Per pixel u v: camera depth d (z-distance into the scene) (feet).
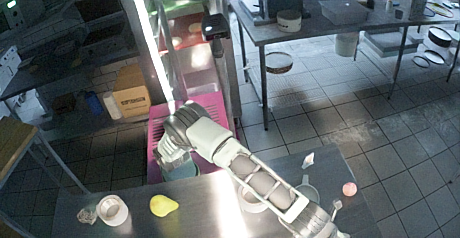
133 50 6.030
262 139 7.371
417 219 4.678
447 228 4.190
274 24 5.990
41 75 6.145
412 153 6.060
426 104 7.256
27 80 6.149
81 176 7.149
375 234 2.278
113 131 8.440
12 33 5.323
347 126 7.229
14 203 6.462
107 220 2.712
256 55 10.575
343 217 2.524
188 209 2.904
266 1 5.680
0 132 4.065
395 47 7.750
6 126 4.177
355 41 7.810
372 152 6.400
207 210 2.867
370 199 5.433
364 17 5.601
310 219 1.771
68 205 3.057
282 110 8.095
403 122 6.919
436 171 5.429
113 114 7.464
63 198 3.148
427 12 6.117
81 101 8.027
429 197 4.974
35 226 5.837
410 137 6.463
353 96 8.092
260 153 7.028
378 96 7.913
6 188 6.954
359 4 5.773
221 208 2.865
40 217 6.078
